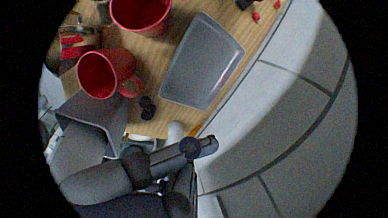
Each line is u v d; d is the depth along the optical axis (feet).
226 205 0.554
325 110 0.236
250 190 0.474
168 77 0.697
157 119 0.945
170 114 0.955
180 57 0.629
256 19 0.501
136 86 0.663
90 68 0.306
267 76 0.630
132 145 1.576
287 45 0.478
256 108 0.665
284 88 0.496
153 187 0.224
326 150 0.182
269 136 0.520
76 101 0.301
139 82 0.596
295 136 0.372
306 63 0.353
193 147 0.181
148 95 0.748
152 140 2.010
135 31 0.247
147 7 0.343
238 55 0.709
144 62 0.576
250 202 0.424
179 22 0.477
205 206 0.718
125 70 0.409
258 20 0.549
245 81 0.823
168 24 0.393
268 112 0.572
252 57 0.798
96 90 0.353
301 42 0.366
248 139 0.651
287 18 0.432
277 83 0.548
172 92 0.793
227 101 0.971
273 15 0.512
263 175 0.453
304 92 0.368
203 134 1.172
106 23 0.299
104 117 0.379
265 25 0.585
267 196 0.359
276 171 0.395
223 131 0.902
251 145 0.614
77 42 0.166
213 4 0.432
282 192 0.299
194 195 0.174
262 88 0.654
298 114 0.386
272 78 0.589
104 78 0.442
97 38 0.299
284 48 0.504
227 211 0.515
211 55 0.682
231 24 0.554
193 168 0.218
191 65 0.692
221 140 0.888
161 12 0.394
